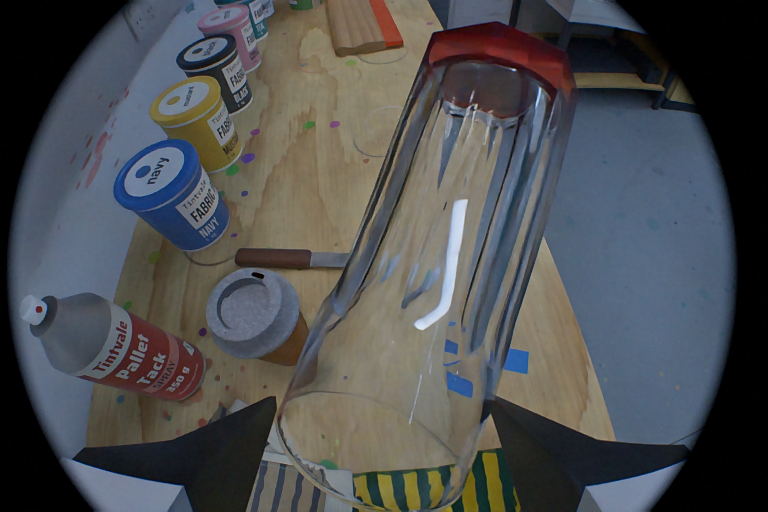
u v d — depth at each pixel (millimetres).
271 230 429
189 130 415
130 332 238
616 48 1817
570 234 1415
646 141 1670
